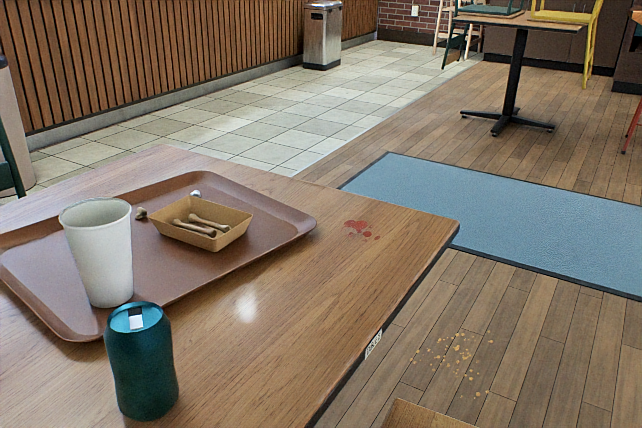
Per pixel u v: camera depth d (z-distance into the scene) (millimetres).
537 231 2538
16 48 3047
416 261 884
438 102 4492
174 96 4252
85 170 3071
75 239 692
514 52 3750
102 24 3486
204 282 813
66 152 3309
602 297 2093
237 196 1075
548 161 3358
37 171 3043
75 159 3213
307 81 5025
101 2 3447
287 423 586
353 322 741
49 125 3339
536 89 4954
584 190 2982
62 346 686
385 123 3960
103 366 656
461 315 1973
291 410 602
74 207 735
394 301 786
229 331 719
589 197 2886
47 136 3392
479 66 5779
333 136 3681
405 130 3829
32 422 580
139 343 531
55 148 3364
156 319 552
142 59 3850
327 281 827
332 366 665
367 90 4785
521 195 2889
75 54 3373
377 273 850
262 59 5051
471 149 3517
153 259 866
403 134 3751
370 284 822
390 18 6895
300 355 681
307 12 5239
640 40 5186
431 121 4028
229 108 4206
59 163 3153
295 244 923
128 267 747
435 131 3824
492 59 5993
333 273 847
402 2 6740
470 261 2303
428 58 6094
